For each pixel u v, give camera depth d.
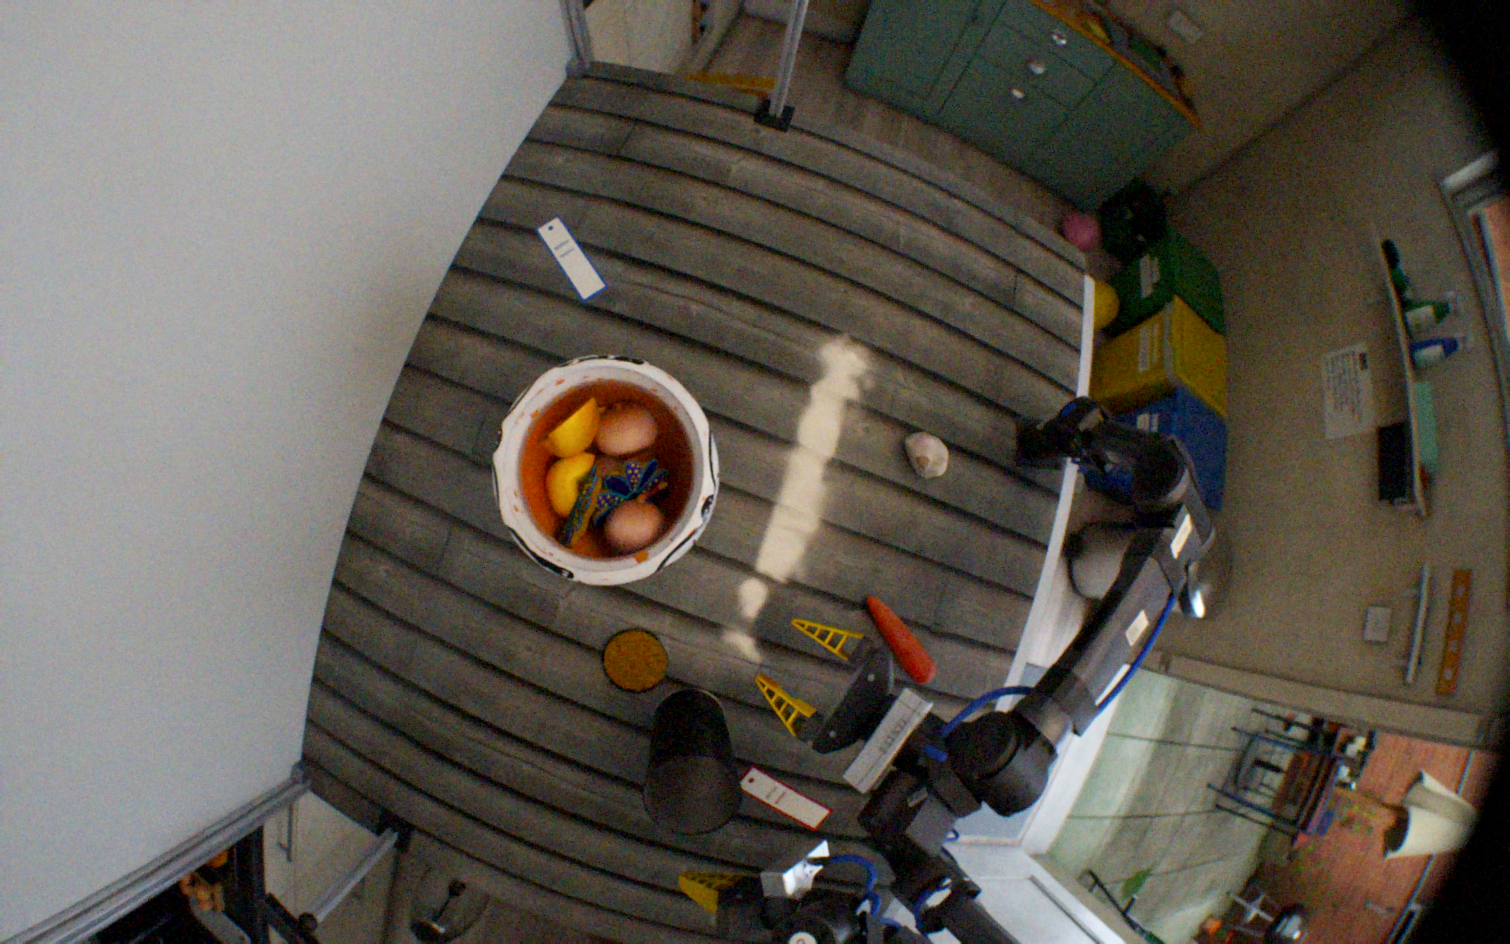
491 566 0.646
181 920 0.425
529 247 0.698
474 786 0.607
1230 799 1.276
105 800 0.189
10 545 0.126
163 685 0.312
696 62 1.577
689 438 0.499
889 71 1.474
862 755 0.332
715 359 0.678
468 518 0.653
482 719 0.621
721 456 0.664
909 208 0.710
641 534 0.521
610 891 0.587
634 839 0.600
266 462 0.452
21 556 0.138
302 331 0.450
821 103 1.674
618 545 0.527
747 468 0.662
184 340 0.292
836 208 0.708
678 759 0.591
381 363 0.623
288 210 0.359
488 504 0.656
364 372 0.591
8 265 0.090
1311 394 0.689
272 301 0.389
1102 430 0.466
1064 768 1.369
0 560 0.115
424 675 0.627
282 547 0.512
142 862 0.214
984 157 1.659
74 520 0.198
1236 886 1.133
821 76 1.695
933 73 1.384
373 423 0.651
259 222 0.330
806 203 0.708
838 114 1.668
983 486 0.660
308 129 0.331
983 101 1.383
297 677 0.582
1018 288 0.697
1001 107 1.362
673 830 0.421
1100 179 1.382
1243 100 0.733
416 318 0.667
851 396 0.673
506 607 0.640
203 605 0.378
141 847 0.221
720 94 0.735
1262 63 0.525
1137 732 1.376
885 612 0.615
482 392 0.673
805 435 0.667
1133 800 1.331
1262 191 0.850
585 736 0.620
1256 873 1.100
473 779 0.609
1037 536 0.651
